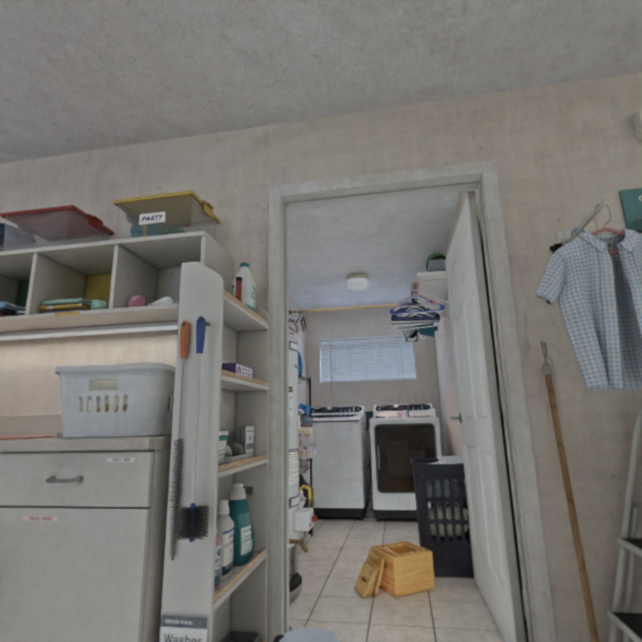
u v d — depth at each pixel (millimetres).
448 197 2924
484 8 1582
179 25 1622
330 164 2063
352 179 2008
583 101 1910
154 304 1757
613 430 1601
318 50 1745
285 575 1733
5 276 2143
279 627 1645
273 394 1846
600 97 1900
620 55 1803
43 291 1885
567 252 1432
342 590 2424
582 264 1412
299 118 2132
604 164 1830
